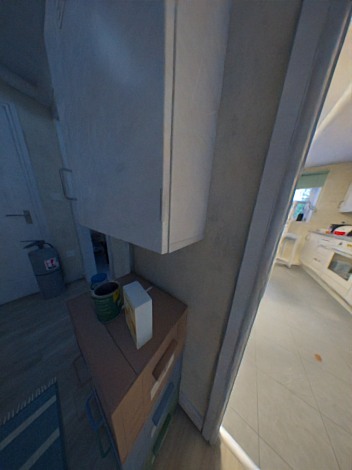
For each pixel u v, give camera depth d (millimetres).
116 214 258
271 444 506
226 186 280
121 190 225
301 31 166
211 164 282
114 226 276
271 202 221
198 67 168
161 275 513
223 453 481
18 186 1090
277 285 1750
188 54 146
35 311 1089
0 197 1025
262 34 199
